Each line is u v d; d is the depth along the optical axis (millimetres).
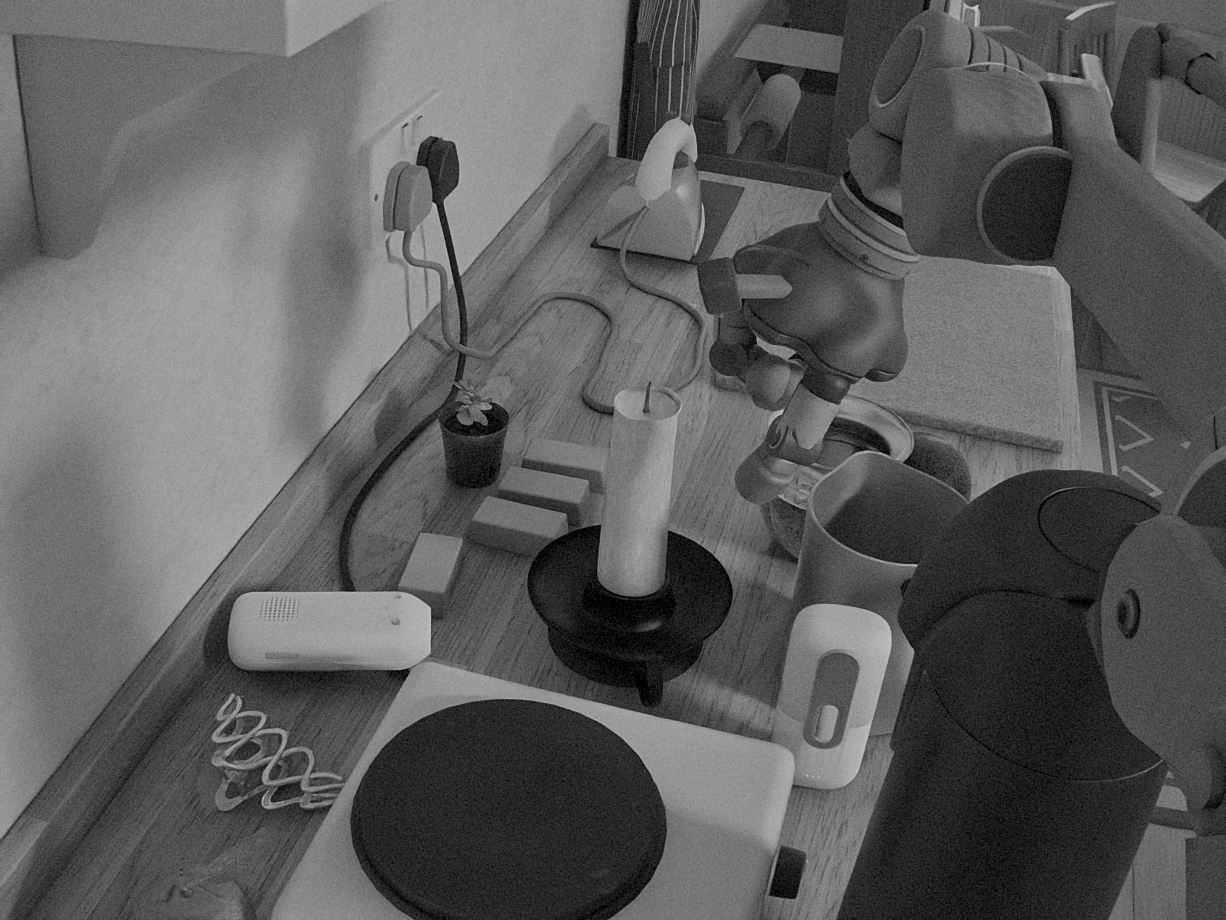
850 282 691
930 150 561
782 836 764
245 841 628
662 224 1350
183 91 549
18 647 665
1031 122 535
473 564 960
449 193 1081
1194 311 415
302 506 951
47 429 657
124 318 708
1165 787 2008
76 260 651
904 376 1195
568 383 1176
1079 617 423
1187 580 257
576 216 1476
